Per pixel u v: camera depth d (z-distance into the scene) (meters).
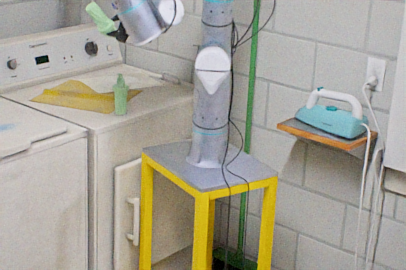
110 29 2.822
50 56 3.376
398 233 3.016
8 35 3.455
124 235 3.100
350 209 3.125
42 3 3.553
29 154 2.682
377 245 3.087
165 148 3.002
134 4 2.508
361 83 2.958
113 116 3.003
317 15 3.008
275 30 3.144
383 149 2.890
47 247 2.864
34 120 2.859
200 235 2.740
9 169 2.635
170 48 3.519
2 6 3.394
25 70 3.277
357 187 3.079
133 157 3.068
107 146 2.939
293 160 3.242
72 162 2.850
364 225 3.102
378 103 2.934
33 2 3.514
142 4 2.523
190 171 2.810
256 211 3.432
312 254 3.297
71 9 3.556
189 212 3.394
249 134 3.295
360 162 3.043
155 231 3.245
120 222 3.061
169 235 3.326
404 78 2.759
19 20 3.480
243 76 3.301
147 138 3.103
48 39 3.378
